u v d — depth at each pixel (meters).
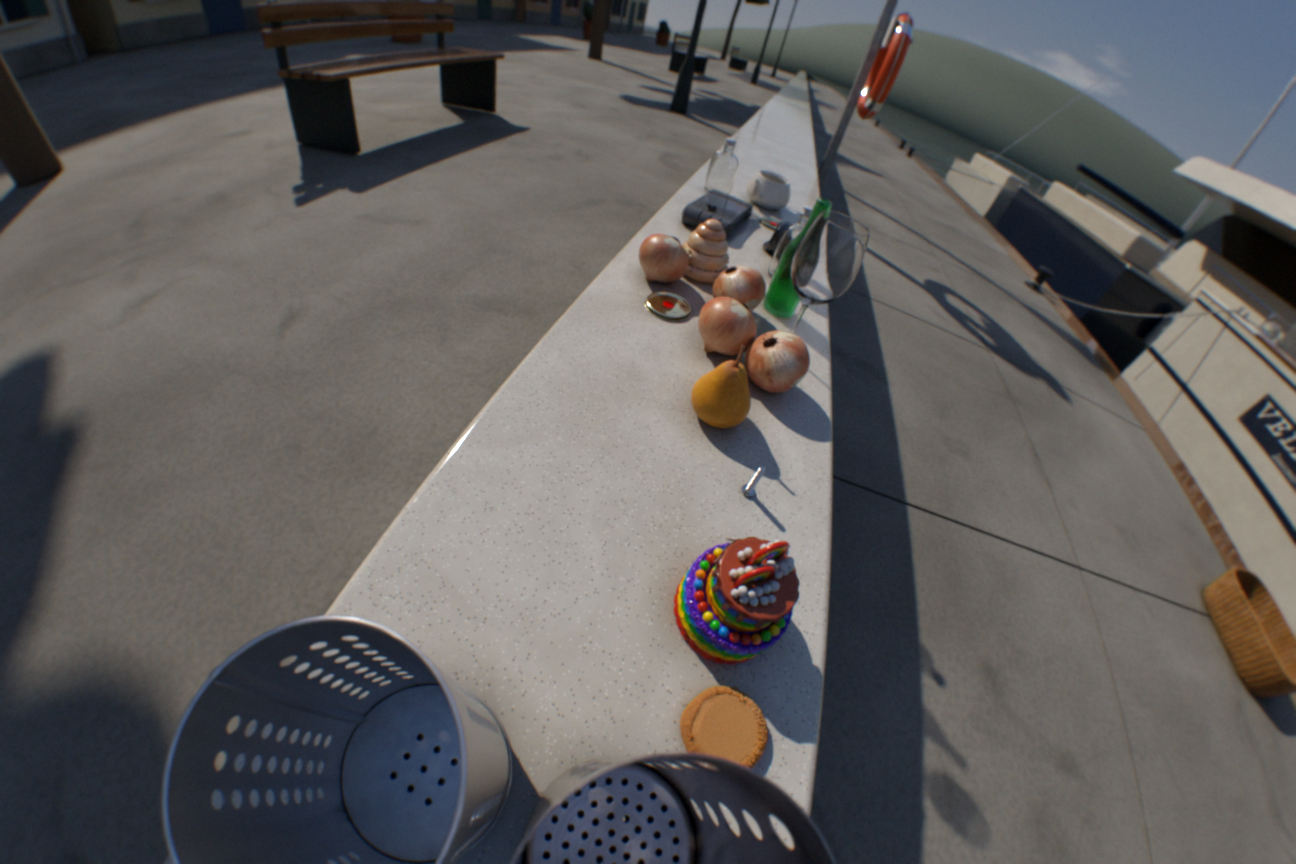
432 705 0.269
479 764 0.154
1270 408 2.043
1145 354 3.357
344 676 0.206
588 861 0.220
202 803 0.108
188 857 0.088
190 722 0.114
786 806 0.133
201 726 0.119
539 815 0.128
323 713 0.202
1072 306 4.982
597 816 0.239
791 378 0.545
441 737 0.257
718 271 0.757
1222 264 5.008
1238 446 2.252
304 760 0.187
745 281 0.652
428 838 0.213
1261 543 1.901
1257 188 3.757
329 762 0.213
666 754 0.132
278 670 0.158
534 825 0.113
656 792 0.256
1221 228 5.161
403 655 0.205
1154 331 4.294
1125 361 4.872
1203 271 5.364
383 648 0.194
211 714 0.125
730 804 0.182
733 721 0.297
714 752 0.279
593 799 0.246
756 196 1.109
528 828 0.128
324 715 0.204
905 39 1.855
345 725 0.231
